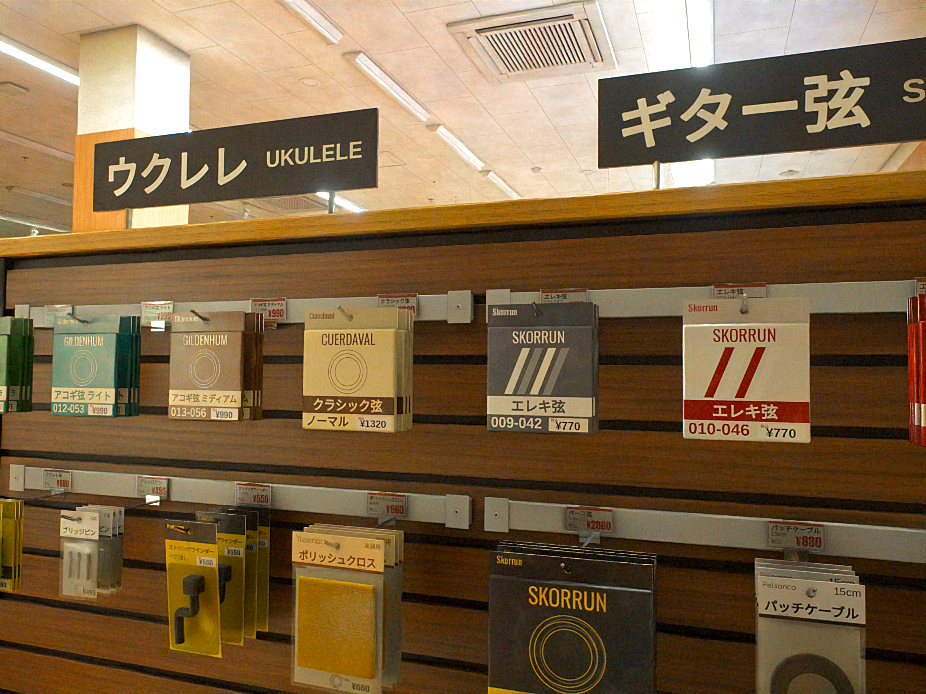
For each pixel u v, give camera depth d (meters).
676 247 0.800
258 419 0.852
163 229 1.031
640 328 0.810
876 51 0.766
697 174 7.820
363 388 0.767
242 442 0.982
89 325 0.902
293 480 0.953
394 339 0.757
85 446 1.075
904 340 0.723
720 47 4.790
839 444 0.739
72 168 7.796
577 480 0.828
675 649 0.785
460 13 4.367
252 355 0.841
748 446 0.768
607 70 5.167
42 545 1.096
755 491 0.764
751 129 0.805
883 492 0.724
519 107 5.899
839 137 0.775
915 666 0.710
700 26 4.379
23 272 1.130
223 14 4.404
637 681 0.663
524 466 0.849
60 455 1.106
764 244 0.770
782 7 4.263
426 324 0.898
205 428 1.003
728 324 0.649
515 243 0.863
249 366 0.841
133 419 1.046
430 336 0.895
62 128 6.508
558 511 0.821
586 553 0.709
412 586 0.891
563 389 0.696
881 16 4.360
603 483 0.818
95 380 0.892
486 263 0.874
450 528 0.877
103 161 1.119
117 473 1.046
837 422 0.741
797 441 0.625
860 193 0.734
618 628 0.670
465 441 0.875
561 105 5.847
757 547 0.750
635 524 0.792
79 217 4.618
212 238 1.002
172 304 1.010
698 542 0.770
